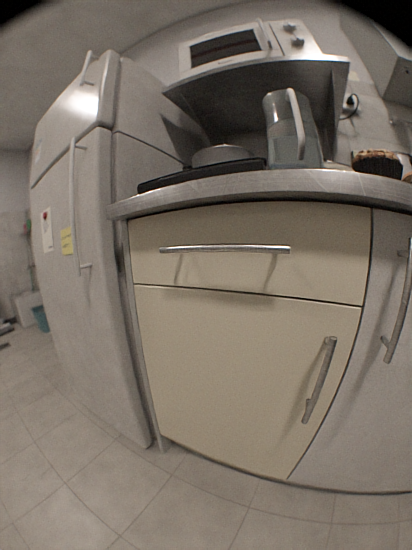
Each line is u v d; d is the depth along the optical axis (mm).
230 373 365
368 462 244
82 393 770
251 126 550
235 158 380
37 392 931
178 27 363
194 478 542
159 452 654
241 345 335
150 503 444
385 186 123
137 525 360
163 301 394
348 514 269
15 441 568
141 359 495
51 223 484
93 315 482
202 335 371
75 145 297
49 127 382
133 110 350
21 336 1708
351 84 255
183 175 325
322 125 426
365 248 189
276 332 295
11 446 534
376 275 190
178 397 470
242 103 407
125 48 543
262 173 197
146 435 619
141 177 449
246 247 238
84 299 485
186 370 423
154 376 491
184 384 442
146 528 354
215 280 322
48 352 1408
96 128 295
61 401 892
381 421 221
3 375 1030
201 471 569
